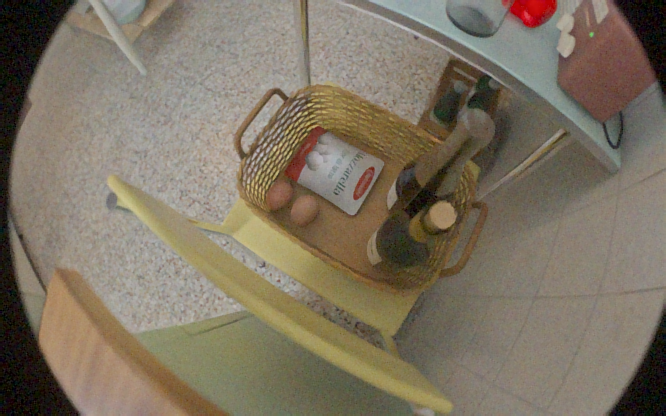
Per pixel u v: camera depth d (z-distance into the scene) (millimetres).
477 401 369
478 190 1069
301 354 430
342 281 539
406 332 950
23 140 1090
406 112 1145
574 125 307
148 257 976
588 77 253
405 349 860
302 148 569
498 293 534
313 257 547
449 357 565
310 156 546
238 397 196
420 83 1184
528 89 316
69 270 139
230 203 1038
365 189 553
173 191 1041
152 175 1054
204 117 1119
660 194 194
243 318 444
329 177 529
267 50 1207
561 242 402
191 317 933
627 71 196
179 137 1096
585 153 423
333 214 561
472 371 446
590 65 236
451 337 620
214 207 1032
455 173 348
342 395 335
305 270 541
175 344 212
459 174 357
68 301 120
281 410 215
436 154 350
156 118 1117
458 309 680
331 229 555
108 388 110
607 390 155
